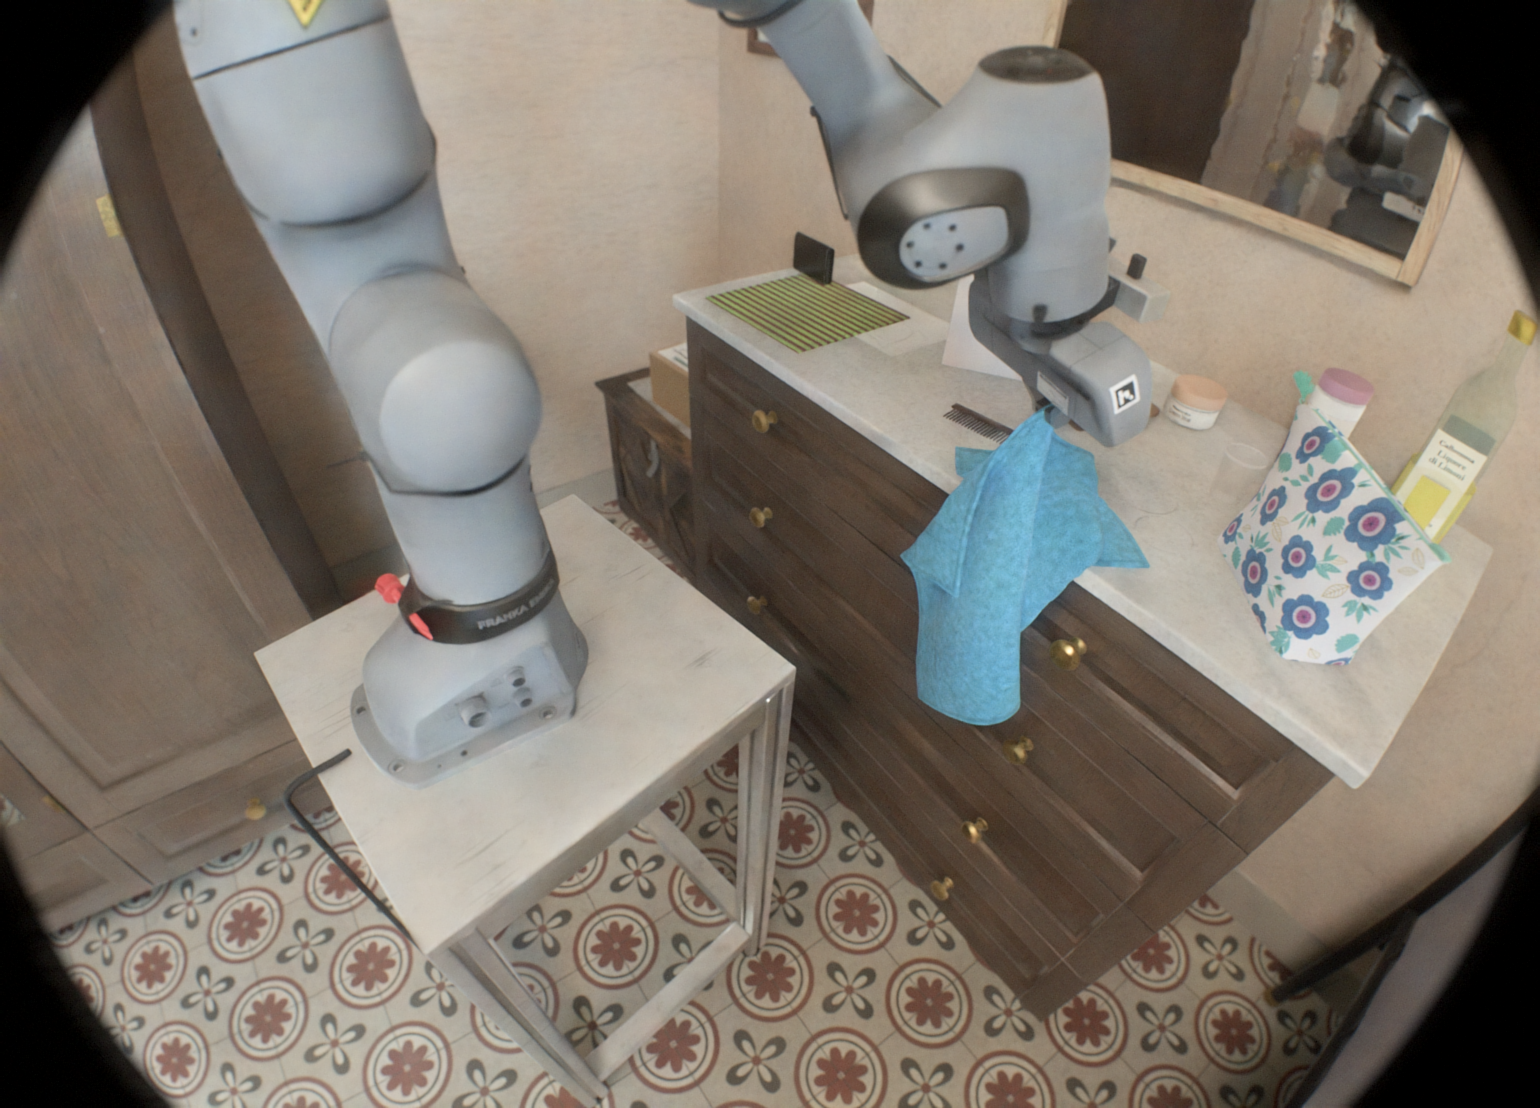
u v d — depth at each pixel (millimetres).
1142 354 502
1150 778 707
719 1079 1074
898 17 1156
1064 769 814
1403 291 731
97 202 608
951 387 925
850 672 1160
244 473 958
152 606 887
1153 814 720
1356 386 715
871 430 850
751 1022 1143
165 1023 1038
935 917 1286
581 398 1932
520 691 608
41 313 627
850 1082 1075
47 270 611
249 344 1366
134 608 872
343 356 394
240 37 271
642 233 1754
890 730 1116
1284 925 1173
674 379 1670
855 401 889
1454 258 665
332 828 1363
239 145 310
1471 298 666
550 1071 794
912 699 1032
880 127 467
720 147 1724
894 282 478
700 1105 1044
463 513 477
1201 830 672
